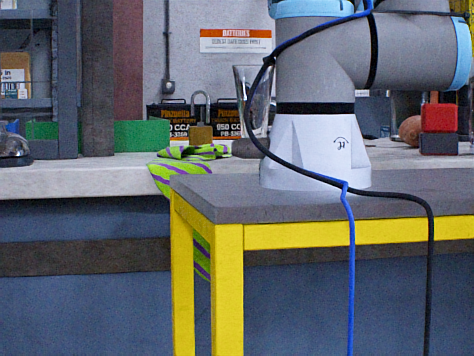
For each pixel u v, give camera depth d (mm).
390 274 1281
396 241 770
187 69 5376
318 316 1259
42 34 3256
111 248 1167
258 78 887
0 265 1132
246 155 893
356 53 861
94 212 1162
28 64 3032
